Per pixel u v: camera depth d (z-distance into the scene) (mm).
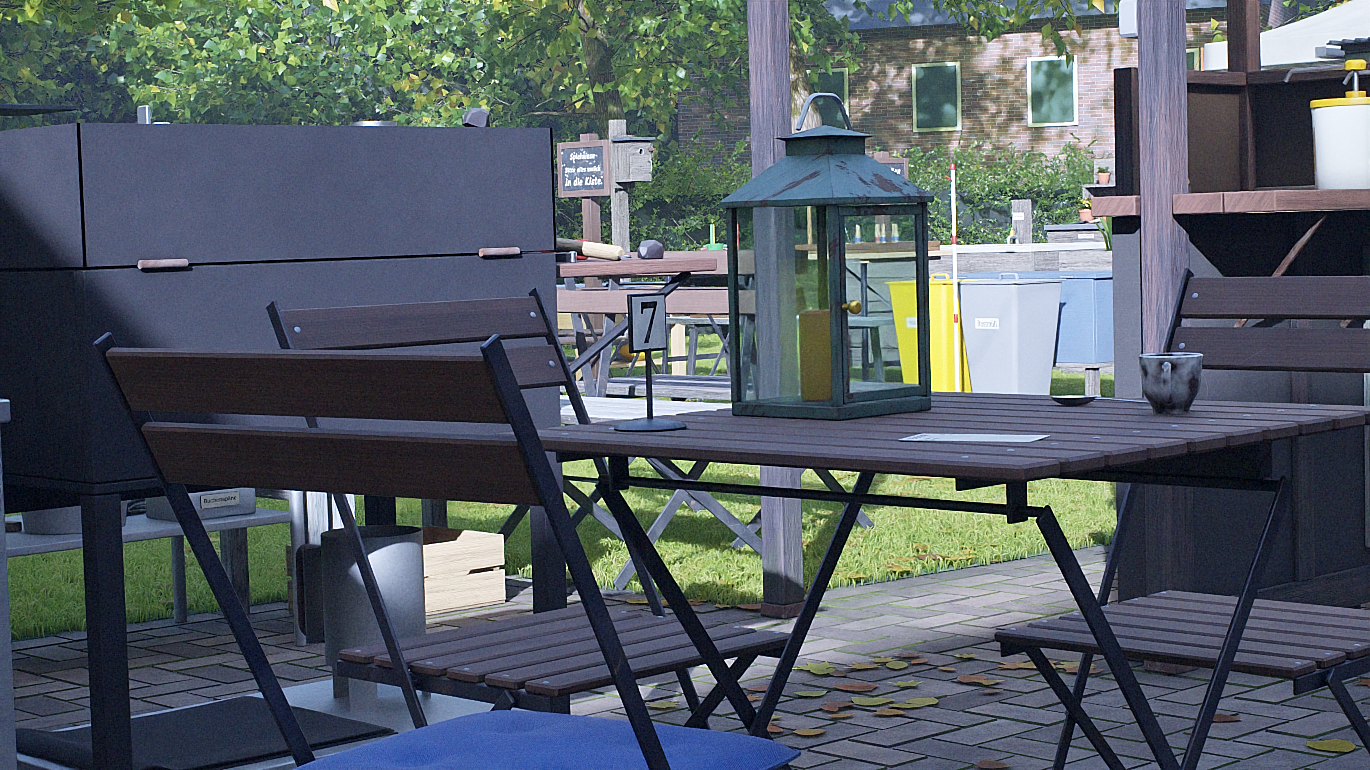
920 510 7136
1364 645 2473
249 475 1788
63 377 3094
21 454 3195
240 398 1739
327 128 3287
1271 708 4306
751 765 1893
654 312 2235
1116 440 1988
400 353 1619
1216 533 4741
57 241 3079
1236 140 6682
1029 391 10765
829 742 4136
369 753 1921
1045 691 4511
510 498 1633
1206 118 6577
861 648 5029
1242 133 6684
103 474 3065
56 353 3104
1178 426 2100
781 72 5373
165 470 1845
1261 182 6691
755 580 5864
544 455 1610
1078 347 11046
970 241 21762
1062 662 4783
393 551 3611
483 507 7630
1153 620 2663
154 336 3110
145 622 5661
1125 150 6328
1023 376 10722
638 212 18922
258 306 3219
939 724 4243
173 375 1769
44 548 4834
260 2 27492
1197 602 2793
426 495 1683
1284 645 2487
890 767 3938
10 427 3214
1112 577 2808
